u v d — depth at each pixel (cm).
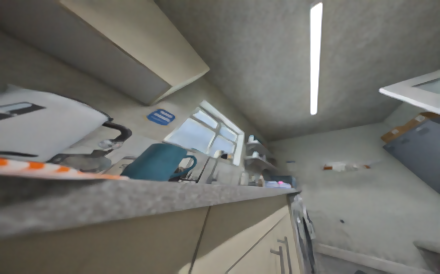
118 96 49.9
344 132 210.5
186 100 85.8
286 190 64.8
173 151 20.7
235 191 21.4
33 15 28.5
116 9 36.9
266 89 139.1
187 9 78.4
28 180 5.9
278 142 274.7
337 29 84.7
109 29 33.3
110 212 7.8
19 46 33.1
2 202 5.2
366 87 130.4
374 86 128.8
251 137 167.8
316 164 192.0
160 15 54.6
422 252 88.0
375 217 120.9
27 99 18.4
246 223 26.4
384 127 183.1
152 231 11.7
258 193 30.1
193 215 16.0
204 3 75.4
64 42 33.8
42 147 18.5
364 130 195.2
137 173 15.9
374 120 189.1
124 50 35.2
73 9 27.7
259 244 28.4
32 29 31.2
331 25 82.8
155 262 11.2
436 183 108.2
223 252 18.4
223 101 142.1
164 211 10.6
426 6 72.6
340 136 208.5
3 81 29.5
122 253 9.6
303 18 80.1
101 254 8.7
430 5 72.2
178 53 57.3
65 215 6.4
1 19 29.5
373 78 119.8
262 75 122.0
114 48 34.8
